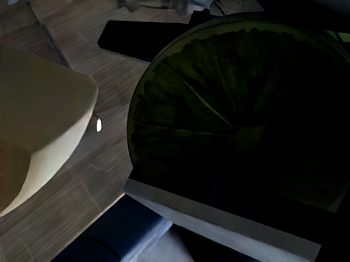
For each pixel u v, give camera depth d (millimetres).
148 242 636
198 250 2079
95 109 554
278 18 161
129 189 156
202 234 164
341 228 103
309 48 157
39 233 467
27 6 536
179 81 166
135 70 612
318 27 166
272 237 124
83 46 570
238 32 159
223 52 161
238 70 162
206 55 162
